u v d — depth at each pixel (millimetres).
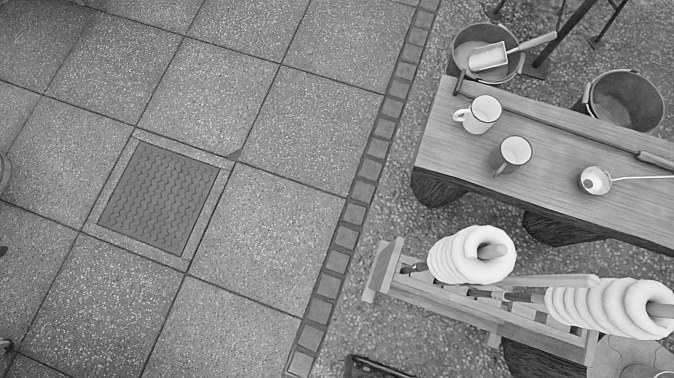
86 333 1222
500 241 313
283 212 1314
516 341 1082
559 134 912
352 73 1454
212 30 1524
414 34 1496
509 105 936
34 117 1439
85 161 1385
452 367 1170
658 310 291
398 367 1174
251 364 1186
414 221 1296
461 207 1305
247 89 1448
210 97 1443
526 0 1527
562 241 1158
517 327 1020
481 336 1192
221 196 1338
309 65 1468
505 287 1195
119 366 1193
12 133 1423
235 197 1333
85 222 1328
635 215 853
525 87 1421
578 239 1090
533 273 1239
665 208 855
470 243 310
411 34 1496
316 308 1227
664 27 1478
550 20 1498
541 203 868
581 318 364
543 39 1123
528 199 872
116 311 1239
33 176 1374
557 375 864
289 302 1234
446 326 1203
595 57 1449
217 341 1206
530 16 1506
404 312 1218
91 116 1434
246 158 1371
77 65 1497
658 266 1234
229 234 1298
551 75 1432
